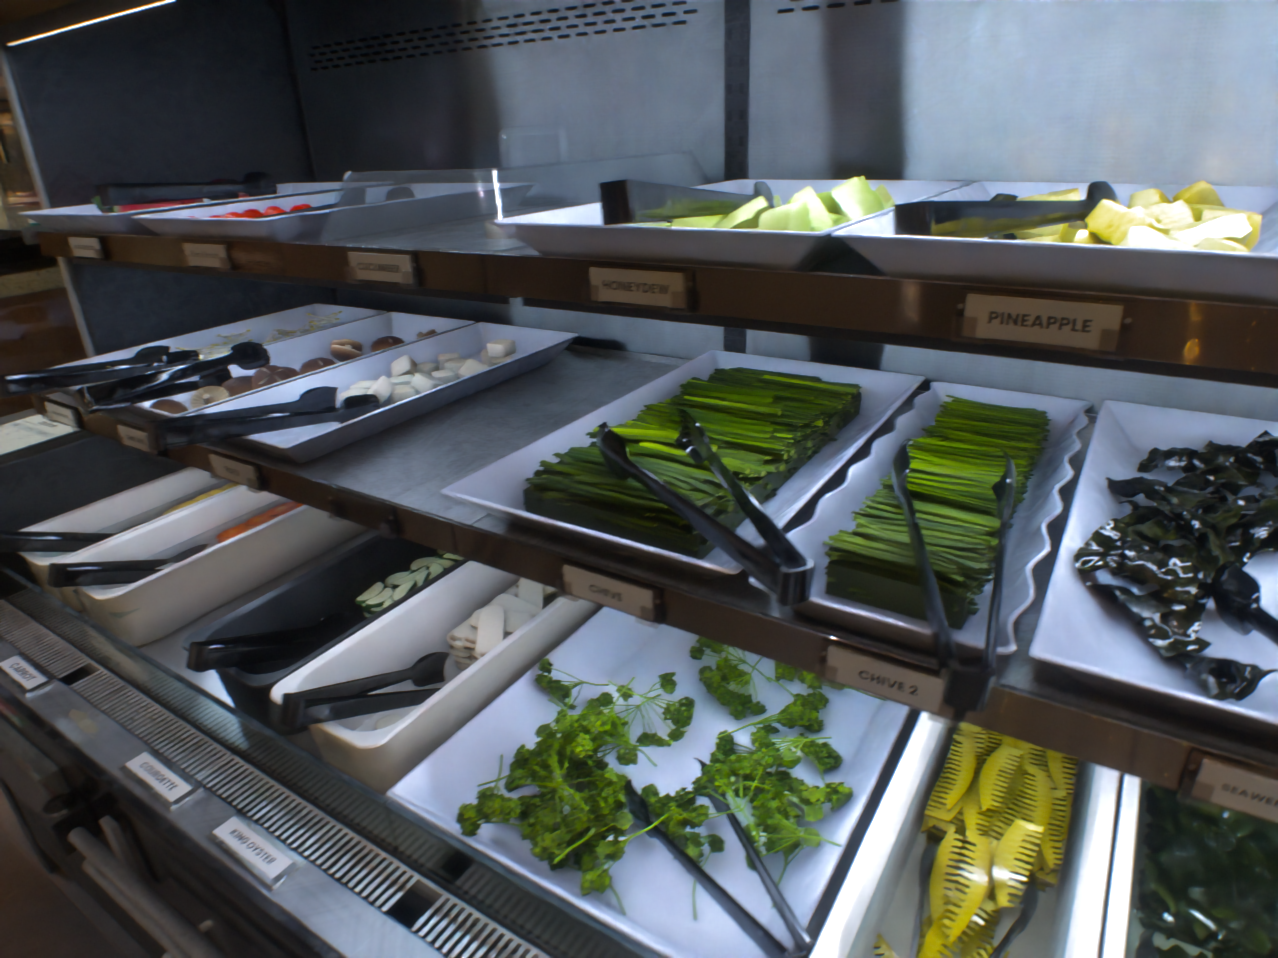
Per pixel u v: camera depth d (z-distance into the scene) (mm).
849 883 555
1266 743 418
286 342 1201
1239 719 402
